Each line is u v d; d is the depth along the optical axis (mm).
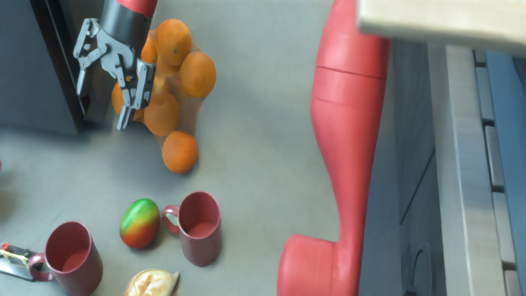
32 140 1113
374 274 1004
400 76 1111
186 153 1036
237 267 998
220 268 996
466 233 561
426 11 325
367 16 321
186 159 1038
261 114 1171
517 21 324
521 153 542
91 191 1061
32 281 966
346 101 603
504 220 570
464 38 321
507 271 543
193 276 986
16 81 949
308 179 1096
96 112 1064
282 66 1240
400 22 321
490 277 539
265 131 1149
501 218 571
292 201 1070
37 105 992
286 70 1234
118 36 775
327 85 613
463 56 681
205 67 1019
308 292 633
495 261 547
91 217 1035
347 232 633
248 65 1237
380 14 322
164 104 1036
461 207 578
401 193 1007
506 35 319
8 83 956
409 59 1044
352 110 604
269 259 1009
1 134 1116
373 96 609
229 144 1129
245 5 1330
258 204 1064
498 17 325
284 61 1247
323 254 648
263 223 1044
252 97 1192
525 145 538
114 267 988
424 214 845
